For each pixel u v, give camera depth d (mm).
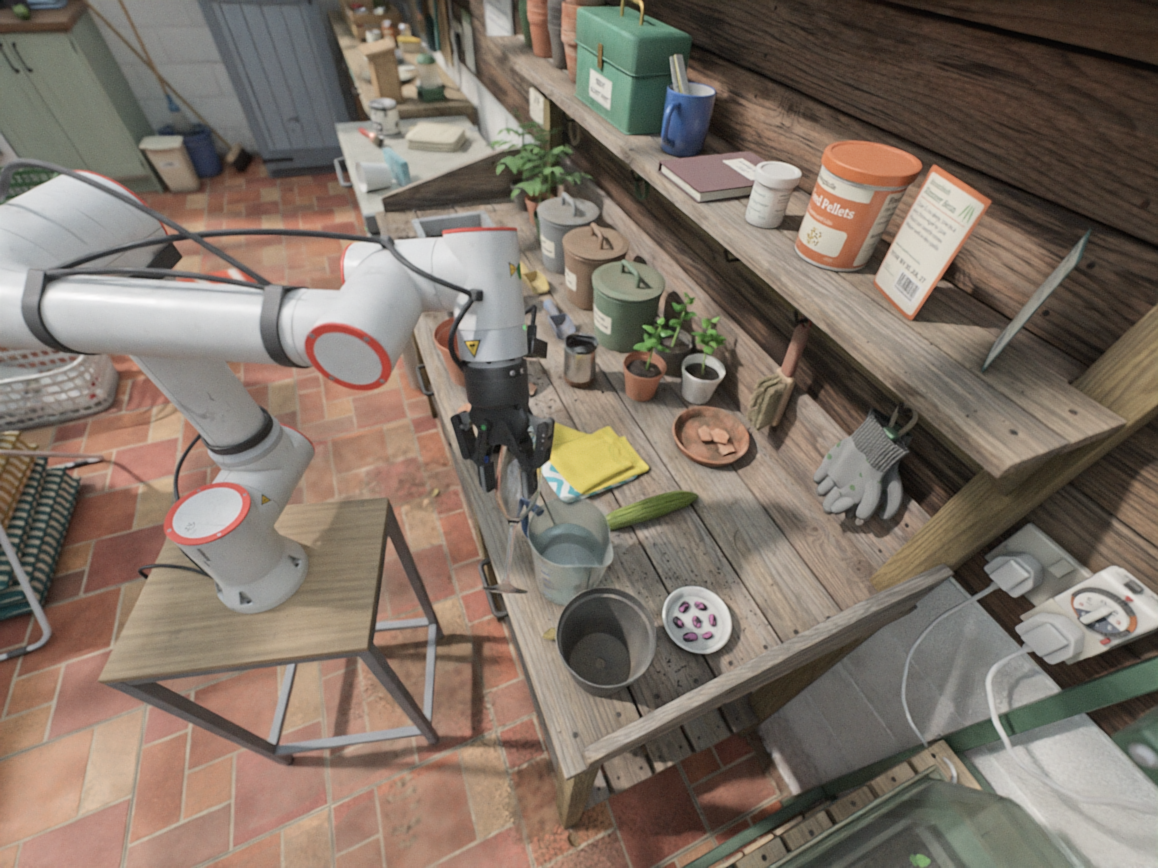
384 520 1047
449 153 2130
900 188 574
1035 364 543
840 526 920
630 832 1339
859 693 1047
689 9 975
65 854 1263
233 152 3793
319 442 2151
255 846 1285
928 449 758
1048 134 540
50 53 2932
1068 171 533
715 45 937
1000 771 797
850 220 601
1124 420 491
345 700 1507
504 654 1620
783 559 874
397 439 2185
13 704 1466
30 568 1612
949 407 490
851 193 582
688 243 1180
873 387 817
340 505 1065
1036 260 576
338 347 469
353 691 1524
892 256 598
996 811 755
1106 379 500
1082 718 667
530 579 823
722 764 1453
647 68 874
